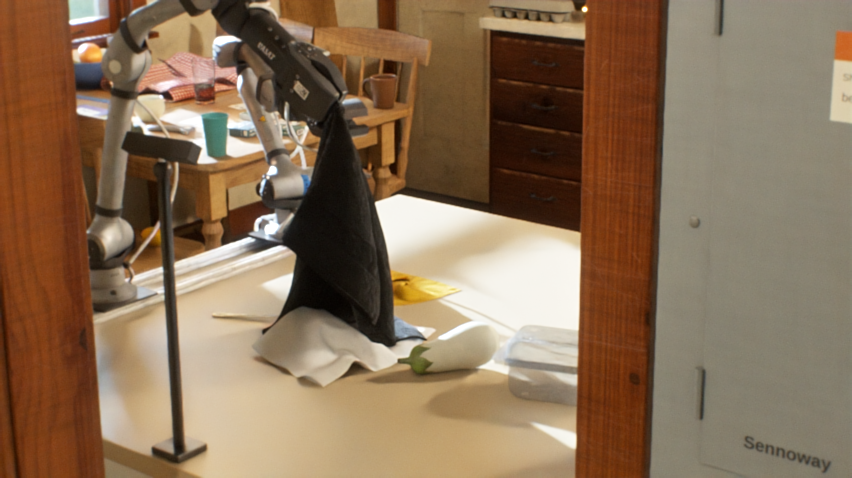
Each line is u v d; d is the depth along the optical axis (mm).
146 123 4557
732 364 1123
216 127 4128
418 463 2253
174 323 2229
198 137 4381
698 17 1077
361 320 2740
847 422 1077
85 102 4848
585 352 1309
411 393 2504
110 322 2834
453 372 2588
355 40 5189
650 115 1214
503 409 2439
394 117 4676
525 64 5361
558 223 5438
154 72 5148
